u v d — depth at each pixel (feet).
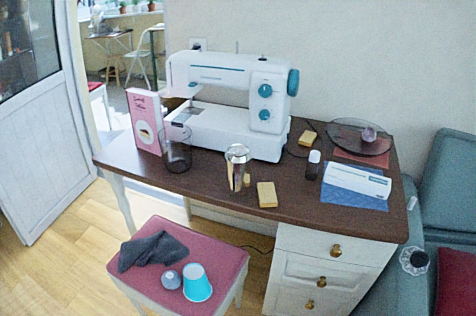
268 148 2.694
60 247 4.498
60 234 4.789
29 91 4.099
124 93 11.275
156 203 5.797
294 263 2.568
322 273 2.485
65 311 3.312
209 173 2.666
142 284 2.564
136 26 11.508
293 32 3.212
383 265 2.144
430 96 2.845
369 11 2.713
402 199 2.231
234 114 3.092
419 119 3.047
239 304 3.672
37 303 3.275
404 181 3.132
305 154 2.916
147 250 2.899
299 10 3.045
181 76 2.785
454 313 1.568
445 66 2.576
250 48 3.523
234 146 2.315
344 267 2.328
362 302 2.673
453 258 2.178
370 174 2.391
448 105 2.770
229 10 3.360
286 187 2.477
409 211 2.670
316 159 2.435
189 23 3.646
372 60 2.986
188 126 2.929
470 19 2.111
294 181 2.545
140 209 5.618
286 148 3.019
